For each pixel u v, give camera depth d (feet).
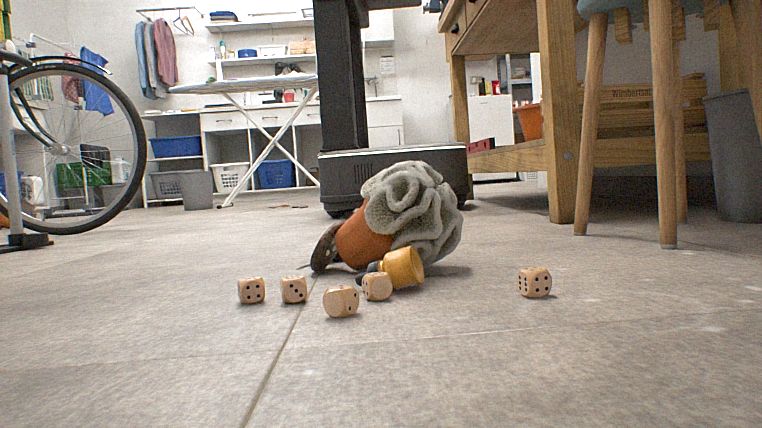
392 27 18.326
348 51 6.665
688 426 0.987
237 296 2.456
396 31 19.314
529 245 3.402
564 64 4.400
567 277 2.367
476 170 7.983
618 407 1.084
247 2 19.026
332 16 6.641
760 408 1.038
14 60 5.670
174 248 4.680
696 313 1.692
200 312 2.187
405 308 2.026
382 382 1.309
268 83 12.783
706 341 1.429
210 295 2.520
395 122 17.572
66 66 7.266
